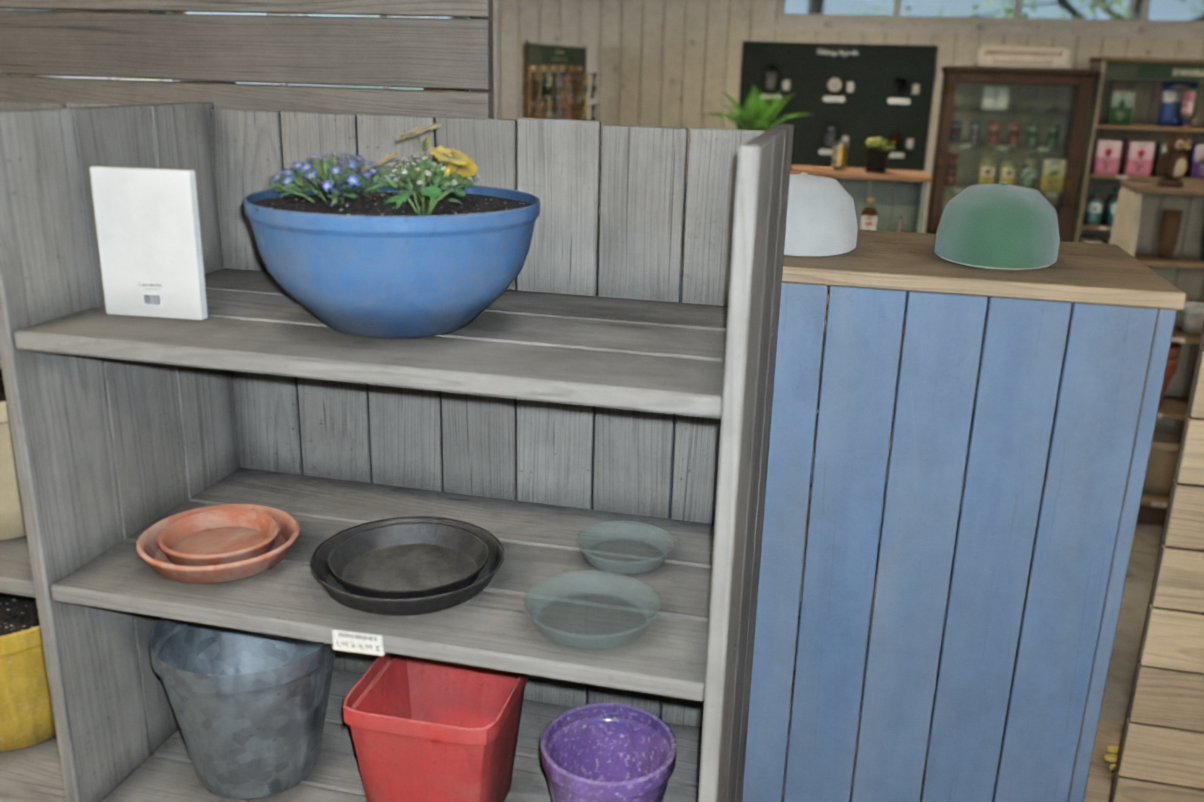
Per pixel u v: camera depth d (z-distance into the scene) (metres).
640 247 1.446
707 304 1.447
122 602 1.286
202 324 1.262
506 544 1.451
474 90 1.546
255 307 1.355
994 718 1.622
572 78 6.752
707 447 1.507
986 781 1.656
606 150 1.419
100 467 1.377
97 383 1.357
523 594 1.319
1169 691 1.543
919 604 1.598
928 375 1.497
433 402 1.587
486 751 1.306
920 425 1.520
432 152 1.161
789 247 1.588
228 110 1.529
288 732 1.425
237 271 1.578
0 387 1.423
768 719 1.713
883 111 6.722
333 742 1.576
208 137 1.536
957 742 1.648
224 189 1.566
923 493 1.548
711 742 1.146
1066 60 6.036
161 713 1.557
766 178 1.052
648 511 1.556
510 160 1.454
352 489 1.622
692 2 6.817
